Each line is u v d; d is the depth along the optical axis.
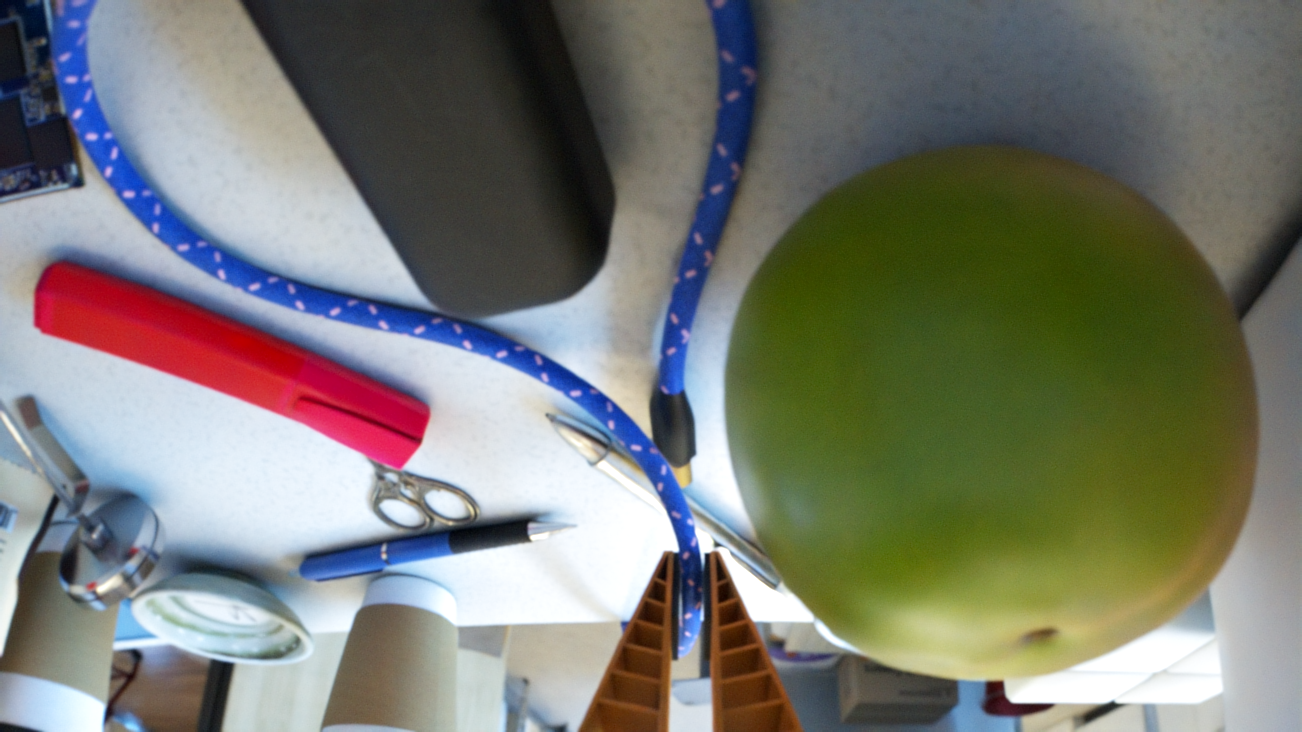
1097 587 0.074
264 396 0.128
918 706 2.030
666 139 0.087
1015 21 0.055
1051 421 0.061
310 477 0.184
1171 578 0.073
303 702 1.701
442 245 0.080
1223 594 0.121
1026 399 0.061
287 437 0.163
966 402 0.063
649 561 0.254
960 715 2.411
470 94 0.054
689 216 0.105
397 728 0.235
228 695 1.590
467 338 0.129
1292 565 0.094
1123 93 0.062
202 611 0.262
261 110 0.064
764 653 0.152
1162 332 0.056
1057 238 0.055
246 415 0.150
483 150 0.064
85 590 0.157
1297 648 0.094
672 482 0.160
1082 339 0.057
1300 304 0.076
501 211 0.075
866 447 0.072
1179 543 0.068
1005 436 0.063
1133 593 0.075
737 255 0.115
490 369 0.147
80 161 0.053
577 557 0.250
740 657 0.154
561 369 0.140
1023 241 0.056
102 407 0.128
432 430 0.169
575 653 2.866
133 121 0.052
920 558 0.076
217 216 0.084
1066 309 0.057
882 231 0.063
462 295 0.091
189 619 0.264
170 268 0.093
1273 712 0.101
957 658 0.097
